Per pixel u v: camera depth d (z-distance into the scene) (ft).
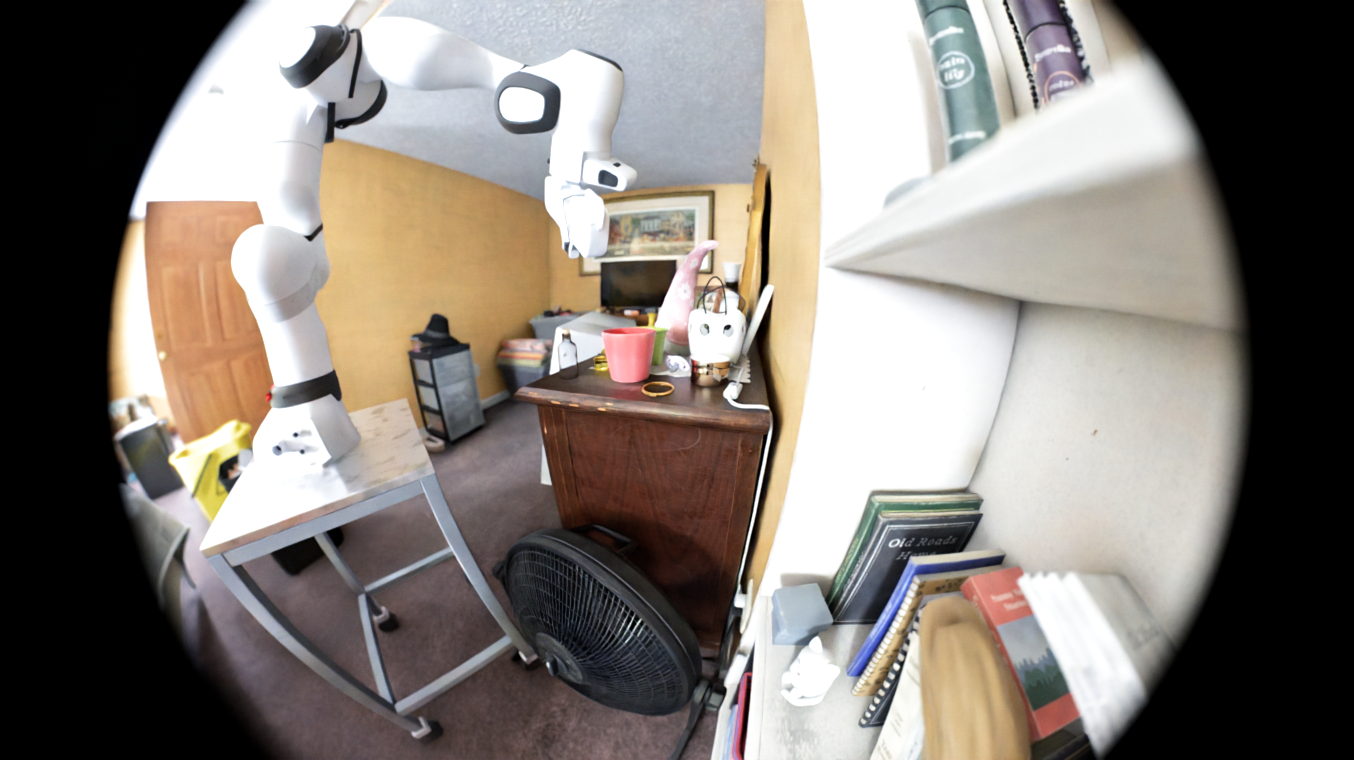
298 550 1.498
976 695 0.197
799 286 1.199
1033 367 0.582
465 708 1.120
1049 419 0.499
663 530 1.779
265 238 0.436
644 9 1.799
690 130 4.724
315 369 0.847
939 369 0.773
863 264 0.638
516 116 0.843
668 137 5.024
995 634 0.330
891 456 0.890
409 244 4.489
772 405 1.976
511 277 7.894
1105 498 0.254
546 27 1.867
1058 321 0.472
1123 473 0.218
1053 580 0.196
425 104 2.552
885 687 0.511
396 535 2.677
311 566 1.609
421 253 4.839
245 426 1.912
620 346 1.673
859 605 0.923
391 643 1.368
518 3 1.410
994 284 0.494
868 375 0.844
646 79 3.136
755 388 1.726
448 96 2.587
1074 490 0.360
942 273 0.536
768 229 3.253
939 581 0.578
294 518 0.513
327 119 0.548
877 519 0.837
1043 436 0.515
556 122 0.903
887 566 0.848
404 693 1.000
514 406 7.605
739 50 2.454
